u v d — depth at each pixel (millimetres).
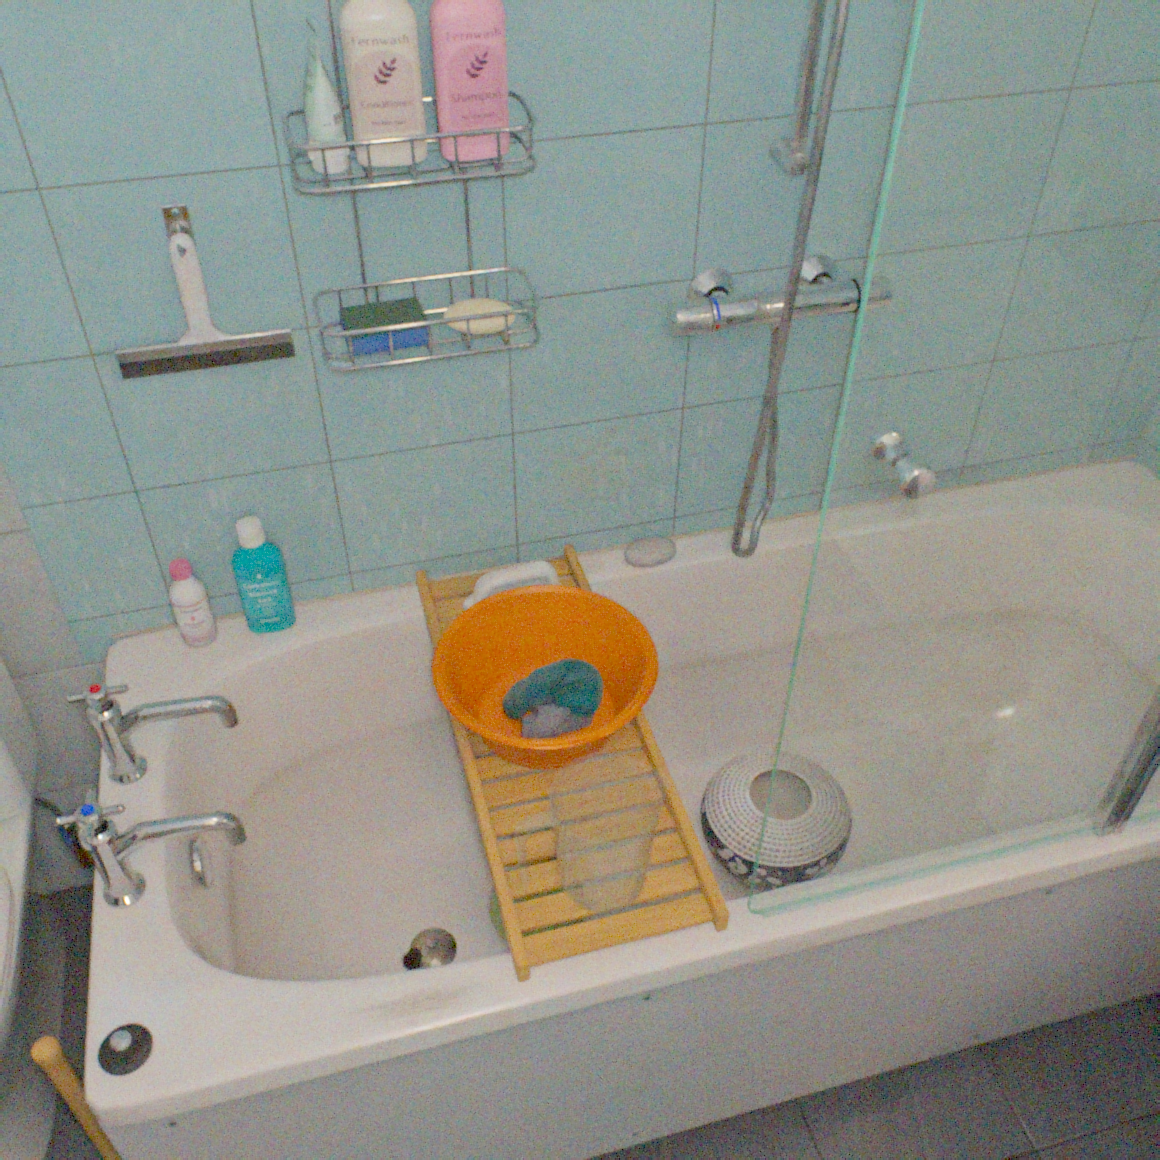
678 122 1328
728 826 1672
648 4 1232
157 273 1276
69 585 1516
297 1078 1155
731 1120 1642
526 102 1265
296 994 1190
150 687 1518
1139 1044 1731
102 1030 1159
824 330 1583
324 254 1315
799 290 1448
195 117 1181
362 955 1687
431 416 1499
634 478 1664
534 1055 1291
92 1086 1116
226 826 1244
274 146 1222
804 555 1774
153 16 1111
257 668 1567
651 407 1588
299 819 1737
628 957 1224
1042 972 1543
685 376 1570
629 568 1709
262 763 1651
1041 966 1529
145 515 1478
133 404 1372
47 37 1098
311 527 1563
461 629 1439
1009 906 1379
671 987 1275
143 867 1306
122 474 1430
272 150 1224
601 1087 1397
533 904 1255
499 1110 1360
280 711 1627
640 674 1402
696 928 1251
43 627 1559
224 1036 1155
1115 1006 1777
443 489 1582
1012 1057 1714
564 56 1244
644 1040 1344
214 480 1472
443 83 1151
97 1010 1175
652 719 1902
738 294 1442
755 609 1818
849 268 1527
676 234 1423
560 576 1676
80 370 1326
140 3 1101
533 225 1363
